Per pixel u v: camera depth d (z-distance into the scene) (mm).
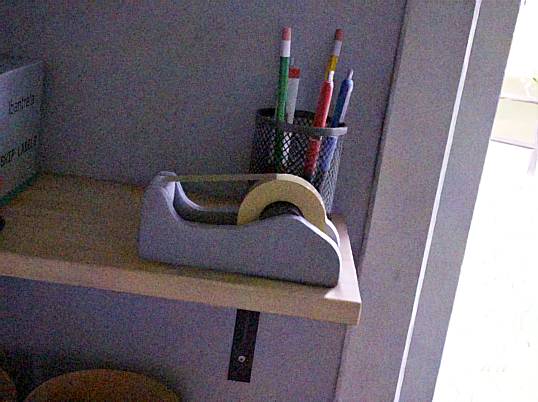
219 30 735
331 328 813
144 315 818
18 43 746
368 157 762
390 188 751
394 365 801
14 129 658
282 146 663
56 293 815
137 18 735
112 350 830
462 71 718
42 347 833
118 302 815
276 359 825
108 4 733
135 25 737
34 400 738
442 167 743
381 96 745
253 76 745
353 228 782
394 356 798
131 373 801
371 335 793
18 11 738
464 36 709
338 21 728
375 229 762
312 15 727
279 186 581
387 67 737
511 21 769
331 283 579
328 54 736
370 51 734
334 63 709
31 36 744
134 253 597
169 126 762
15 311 823
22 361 838
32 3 735
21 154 686
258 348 822
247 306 570
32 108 698
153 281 568
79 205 689
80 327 825
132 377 798
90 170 777
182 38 738
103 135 767
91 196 719
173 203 617
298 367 826
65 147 772
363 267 774
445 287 848
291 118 692
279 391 835
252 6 727
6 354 837
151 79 750
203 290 568
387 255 769
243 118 756
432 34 710
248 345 817
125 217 675
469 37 710
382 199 754
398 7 722
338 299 566
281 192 582
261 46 737
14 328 828
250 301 569
